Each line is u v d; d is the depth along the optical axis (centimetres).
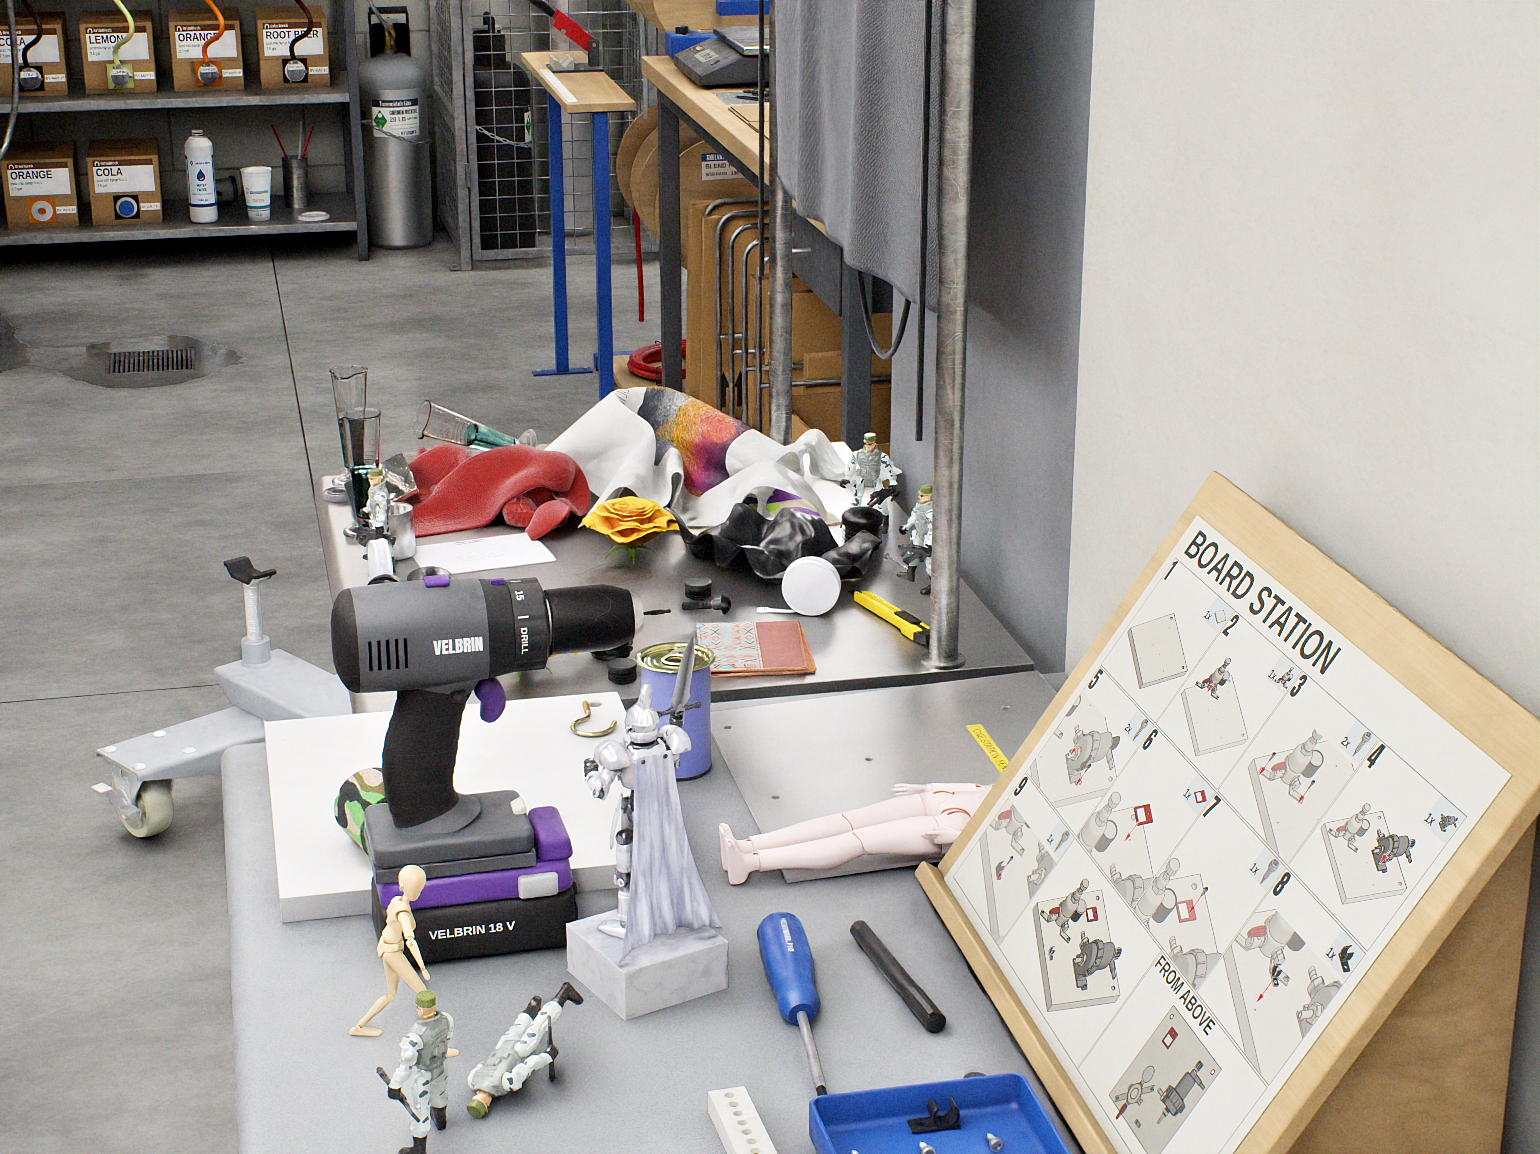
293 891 169.9
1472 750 130.7
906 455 260.2
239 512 532.7
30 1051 327.2
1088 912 153.7
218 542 514.7
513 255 744.0
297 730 195.4
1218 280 173.3
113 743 419.6
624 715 198.1
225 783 191.9
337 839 177.4
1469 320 139.1
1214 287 174.1
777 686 208.9
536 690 207.8
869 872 176.6
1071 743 165.2
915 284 208.1
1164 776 153.9
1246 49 165.9
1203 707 154.0
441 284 726.5
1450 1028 134.7
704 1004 159.4
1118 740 160.4
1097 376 198.6
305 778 187.0
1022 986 156.0
